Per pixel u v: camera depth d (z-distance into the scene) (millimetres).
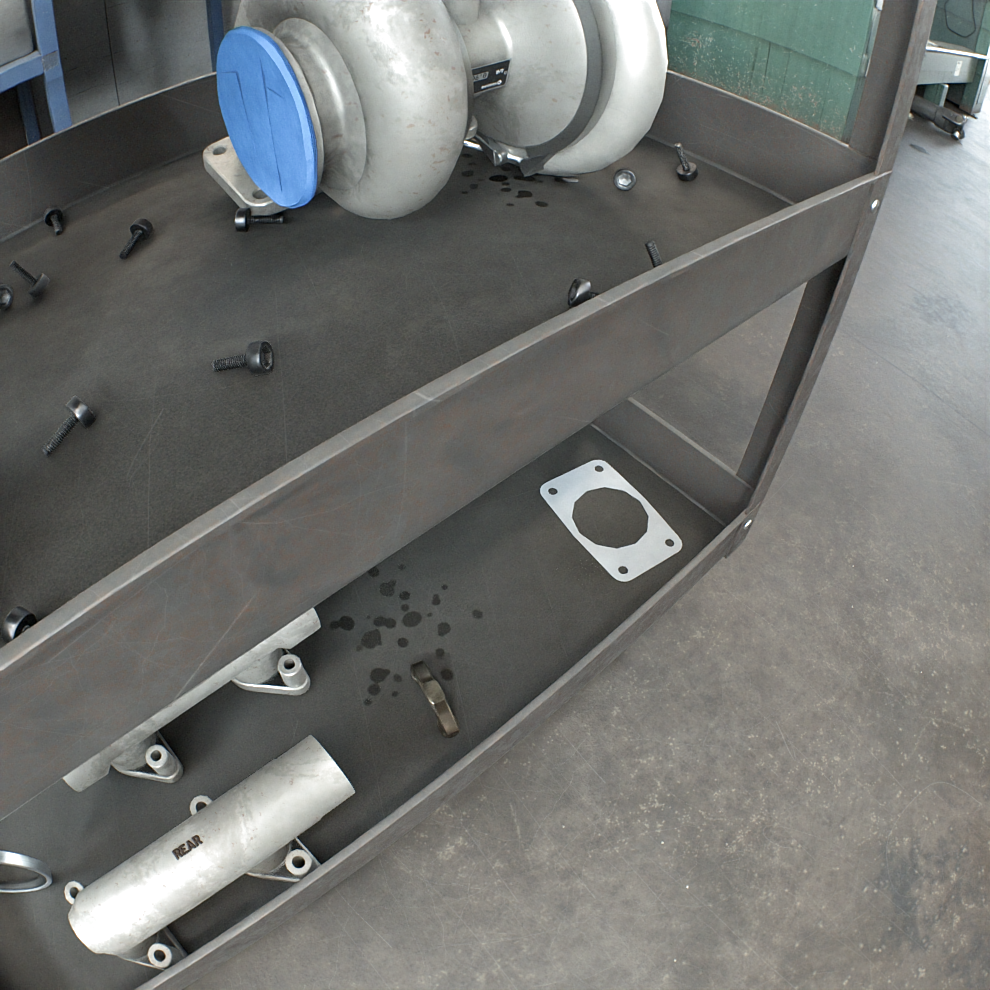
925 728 758
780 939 601
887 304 1385
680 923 619
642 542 760
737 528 720
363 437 218
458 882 646
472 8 347
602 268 416
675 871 657
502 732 547
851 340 1273
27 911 452
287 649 659
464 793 709
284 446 310
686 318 336
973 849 645
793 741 753
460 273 404
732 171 538
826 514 978
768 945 597
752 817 695
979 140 2722
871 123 419
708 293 336
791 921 613
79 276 407
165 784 559
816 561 923
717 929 613
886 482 1028
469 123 363
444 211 456
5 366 346
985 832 658
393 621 686
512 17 362
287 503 216
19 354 353
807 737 756
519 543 754
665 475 819
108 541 272
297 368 344
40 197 457
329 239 428
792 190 505
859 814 690
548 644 679
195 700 559
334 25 282
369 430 219
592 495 801
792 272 404
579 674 610
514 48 376
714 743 753
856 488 1015
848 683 802
